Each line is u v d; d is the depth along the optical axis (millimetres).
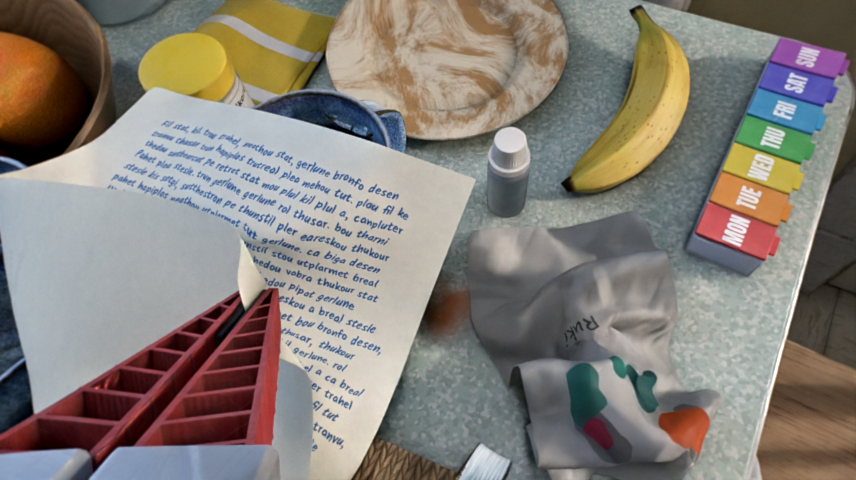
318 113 332
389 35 494
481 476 247
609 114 448
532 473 336
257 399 121
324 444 267
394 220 280
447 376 364
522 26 479
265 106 318
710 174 418
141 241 207
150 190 307
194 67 366
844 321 1121
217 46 373
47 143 429
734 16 769
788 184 382
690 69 463
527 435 345
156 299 206
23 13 453
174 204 200
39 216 218
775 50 433
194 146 312
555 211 412
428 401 357
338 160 278
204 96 362
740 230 369
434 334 376
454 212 281
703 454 335
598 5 501
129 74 498
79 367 202
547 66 453
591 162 396
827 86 415
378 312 296
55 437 116
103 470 95
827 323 1121
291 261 285
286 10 509
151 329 206
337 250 283
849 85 446
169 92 343
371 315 297
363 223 279
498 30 489
